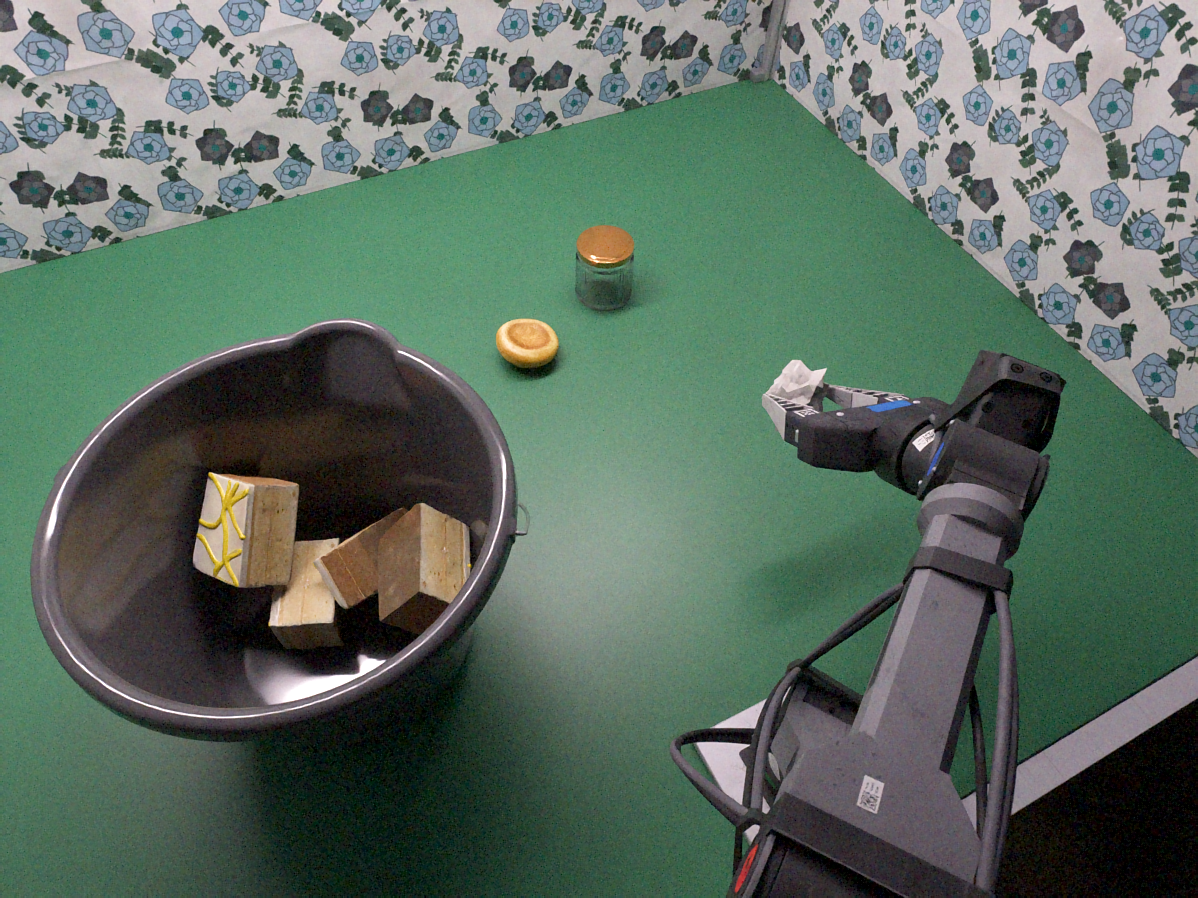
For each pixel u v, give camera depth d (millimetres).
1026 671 803
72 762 728
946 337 1067
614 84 1305
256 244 1135
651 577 851
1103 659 812
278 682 770
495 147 1283
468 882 681
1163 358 958
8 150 984
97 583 619
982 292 1120
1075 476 942
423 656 543
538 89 1250
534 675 786
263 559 725
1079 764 755
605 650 803
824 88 1315
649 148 1293
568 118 1313
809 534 887
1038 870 1532
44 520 592
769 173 1264
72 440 932
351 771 730
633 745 750
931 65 1110
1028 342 1066
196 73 1015
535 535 877
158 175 1087
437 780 728
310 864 685
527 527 627
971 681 402
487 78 1198
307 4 1014
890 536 888
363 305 1072
